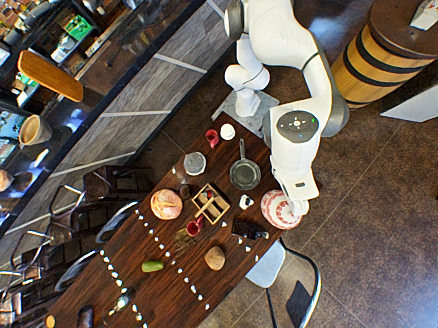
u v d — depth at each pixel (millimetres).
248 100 859
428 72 1104
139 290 881
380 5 901
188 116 2141
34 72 867
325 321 1283
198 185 943
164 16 1173
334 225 1440
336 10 1966
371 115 1575
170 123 2189
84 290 967
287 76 1917
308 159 246
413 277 1196
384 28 862
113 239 1001
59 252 2159
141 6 1307
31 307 1424
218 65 2010
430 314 1106
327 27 1940
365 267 1303
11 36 1816
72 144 1169
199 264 836
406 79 1027
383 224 1342
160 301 839
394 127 1495
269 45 301
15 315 1301
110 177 1394
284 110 282
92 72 1234
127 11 1625
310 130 214
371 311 1218
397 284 1215
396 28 843
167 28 1135
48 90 2830
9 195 1153
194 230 860
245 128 954
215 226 862
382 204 1379
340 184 1507
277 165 308
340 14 1938
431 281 1156
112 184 1385
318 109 269
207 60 2015
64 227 1341
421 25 793
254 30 312
